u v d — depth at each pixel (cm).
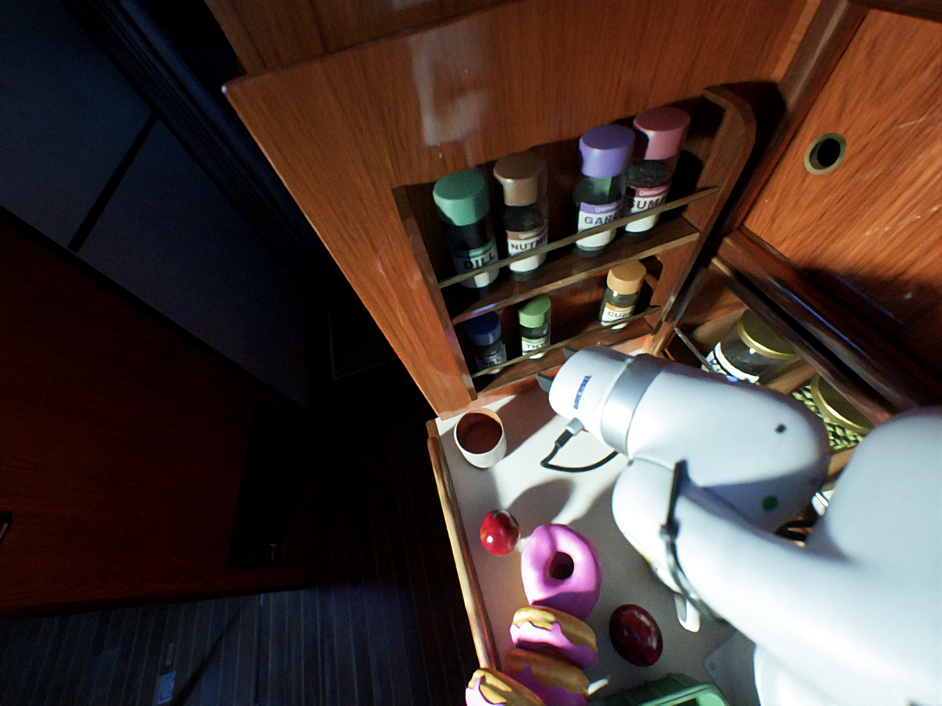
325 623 123.4
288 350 169.1
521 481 54.5
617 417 22.0
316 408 174.3
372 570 130.5
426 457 151.8
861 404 29.3
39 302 71.1
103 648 129.3
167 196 122.1
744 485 16.3
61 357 72.4
